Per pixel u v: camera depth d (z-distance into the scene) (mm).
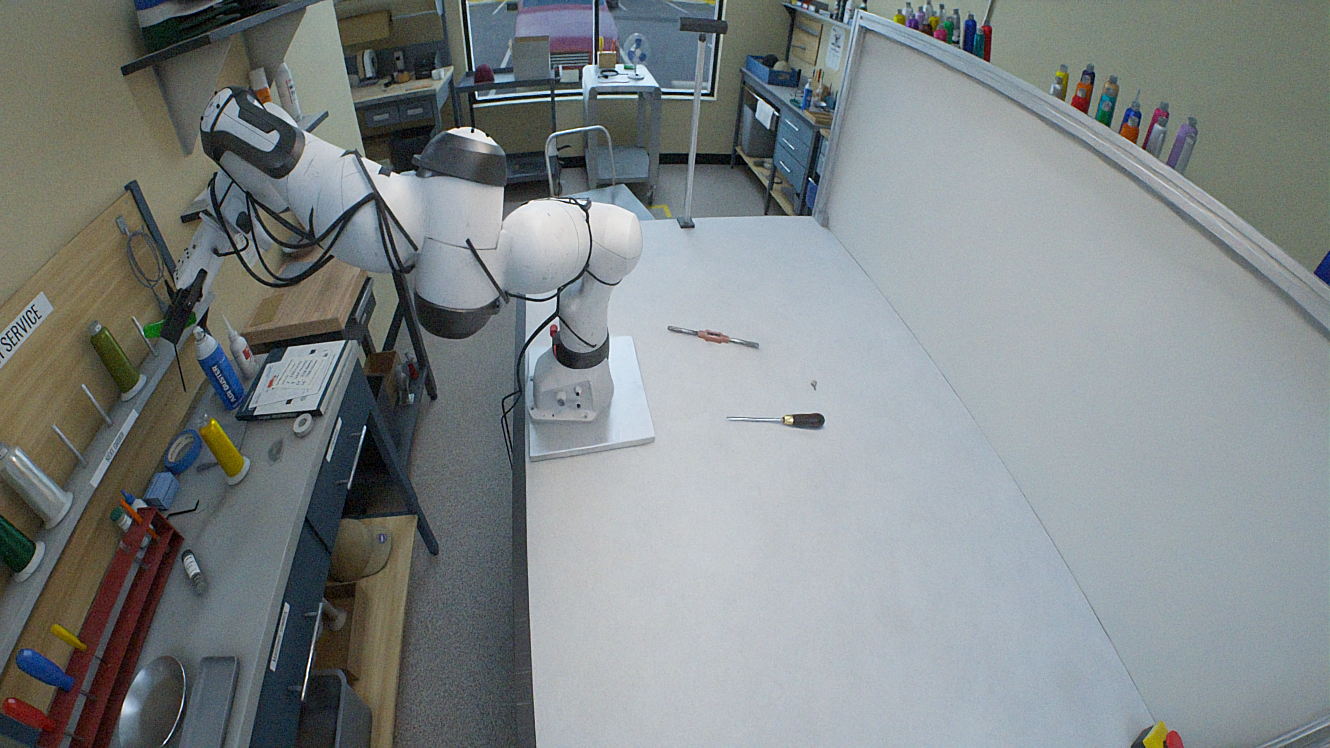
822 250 1583
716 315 1277
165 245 753
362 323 1366
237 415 846
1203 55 817
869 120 1372
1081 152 677
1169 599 532
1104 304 670
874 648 693
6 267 389
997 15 1649
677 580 775
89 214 561
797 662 683
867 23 1247
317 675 899
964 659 667
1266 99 655
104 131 580
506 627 1498
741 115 4126
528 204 561
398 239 442
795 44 3592
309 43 1432
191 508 699
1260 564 376
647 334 1205
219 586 615
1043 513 844
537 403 968
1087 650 646
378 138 3312
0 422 364
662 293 1331
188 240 867
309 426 861
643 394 1037
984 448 998
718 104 4024
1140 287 589
